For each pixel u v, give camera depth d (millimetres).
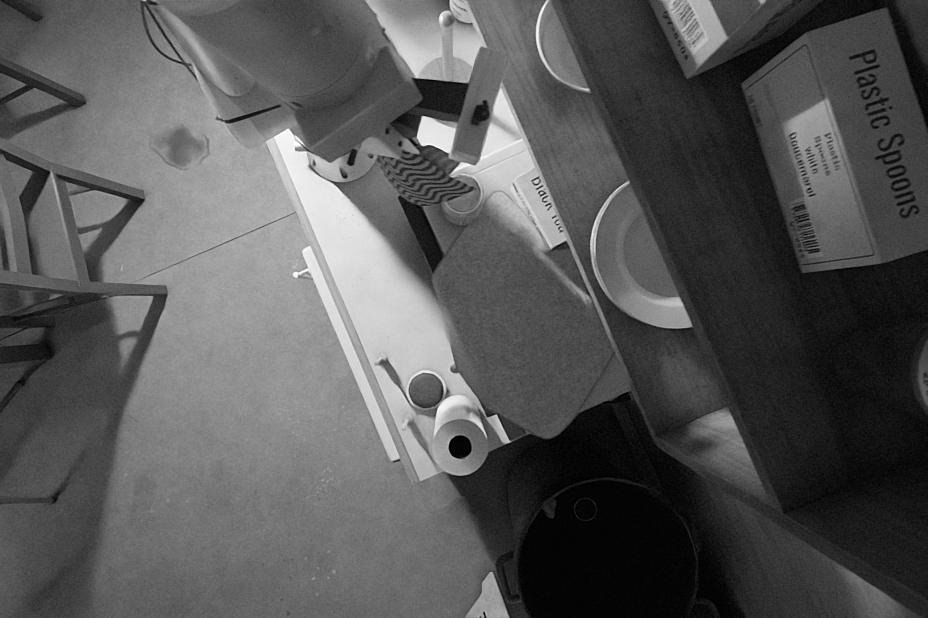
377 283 1236
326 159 465
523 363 961
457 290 964
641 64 489
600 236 754
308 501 2132
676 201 486
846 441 482
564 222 787
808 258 470
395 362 1233
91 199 2155
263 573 2127
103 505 2133
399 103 444
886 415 483
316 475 2134
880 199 396
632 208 758
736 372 484
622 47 489
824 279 485
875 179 396
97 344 2144
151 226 2152
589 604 1705
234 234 2151
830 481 482
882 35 398
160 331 2145
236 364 2142
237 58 364
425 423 1230
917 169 396
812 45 398
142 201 2154
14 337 2145
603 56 489
